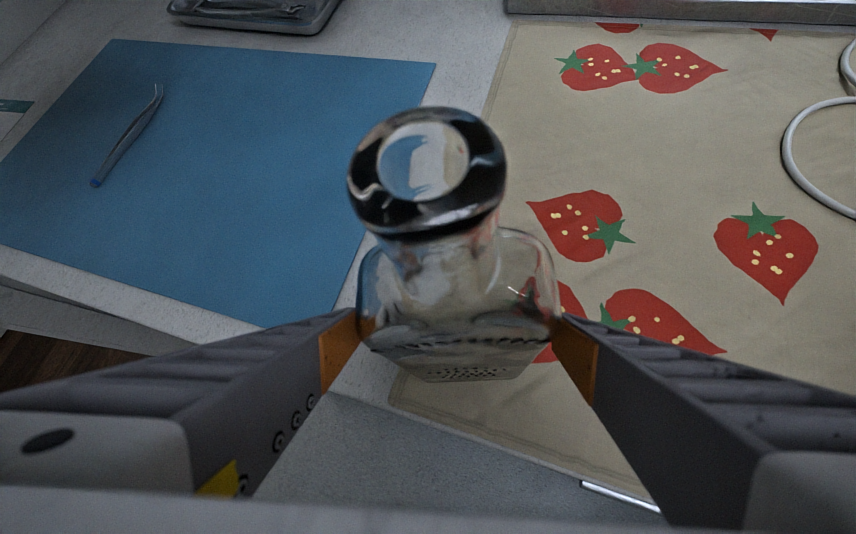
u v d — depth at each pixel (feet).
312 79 1.289
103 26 1.699
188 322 0.974
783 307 0.760
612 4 1.157
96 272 1.083
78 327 2.250
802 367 0.710
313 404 0.295
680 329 0.772
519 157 1.019
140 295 1.036
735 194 0.877
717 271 0.810
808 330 0.736
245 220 1.074
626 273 0.841
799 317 0.748
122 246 1.109
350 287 0.941
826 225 0.814
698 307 0.786
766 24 1.080
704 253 0.831
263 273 0.989
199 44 1.511
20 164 1.354
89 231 1.157
